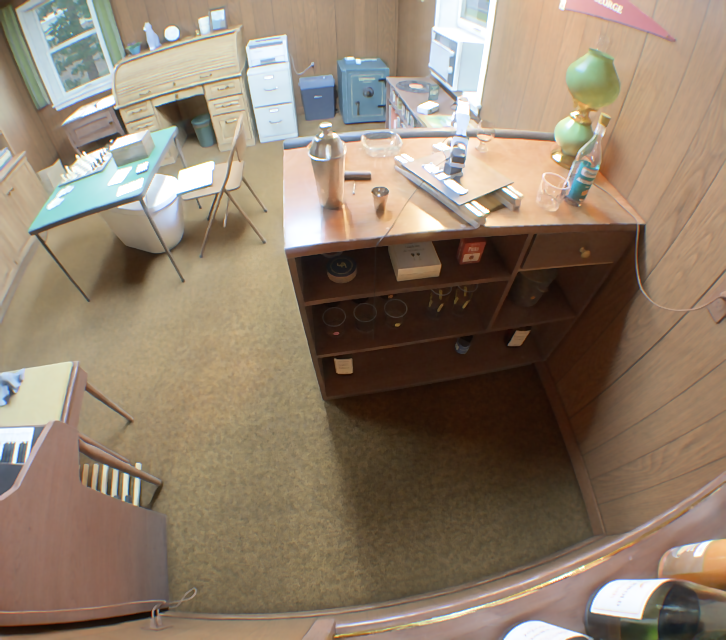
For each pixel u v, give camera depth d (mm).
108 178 1654
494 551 1250
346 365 1510
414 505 1383
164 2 2150
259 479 1453
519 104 1408
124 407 1635
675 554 289
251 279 2101
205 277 2127
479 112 1816
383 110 3165
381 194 864
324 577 1223
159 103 2504
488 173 901
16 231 2165
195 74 2402
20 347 1860
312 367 1761
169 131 1934
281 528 1336
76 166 1807
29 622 452
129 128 2604
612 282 1094
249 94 2890
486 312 1262
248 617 1053
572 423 1436
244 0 2352
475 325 1301
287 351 1815
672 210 757
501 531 1295
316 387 1700
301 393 1684
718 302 643
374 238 820
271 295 2026
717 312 651
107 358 1805
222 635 798
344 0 2518
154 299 2043
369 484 1440
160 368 1767
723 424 640
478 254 1036
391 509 1377
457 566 1228
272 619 1054
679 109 616
